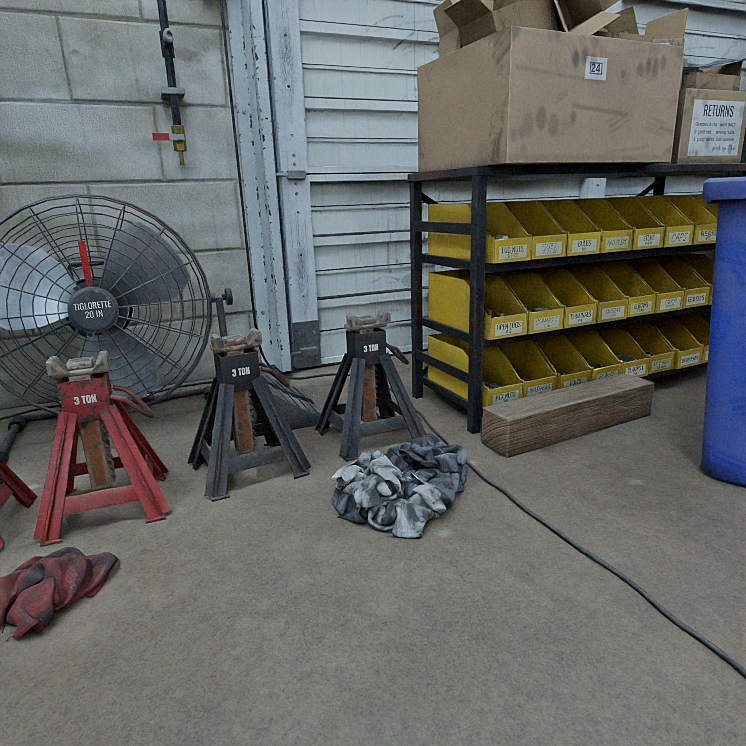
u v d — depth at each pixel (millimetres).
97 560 838
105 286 1278
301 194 1671
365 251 1856
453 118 1200
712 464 1040
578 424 1246
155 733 584
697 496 998
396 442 1263
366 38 1671
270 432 1247
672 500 988
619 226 1359
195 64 1527
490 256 1173
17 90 1388
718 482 1043
